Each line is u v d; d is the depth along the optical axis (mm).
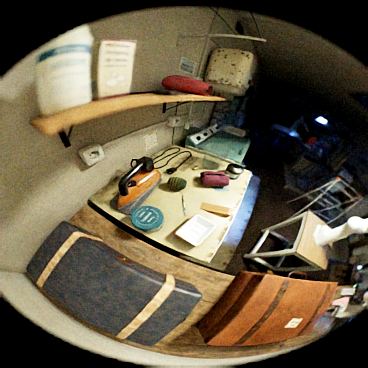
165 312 139
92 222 405
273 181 2012
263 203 1625
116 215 429
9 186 122
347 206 1663
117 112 334
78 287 135
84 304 98
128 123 417
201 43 209
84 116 95
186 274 329
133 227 410
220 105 1082
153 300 161
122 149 490
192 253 373
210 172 569
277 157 2750
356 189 1519
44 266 135
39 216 243
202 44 219
